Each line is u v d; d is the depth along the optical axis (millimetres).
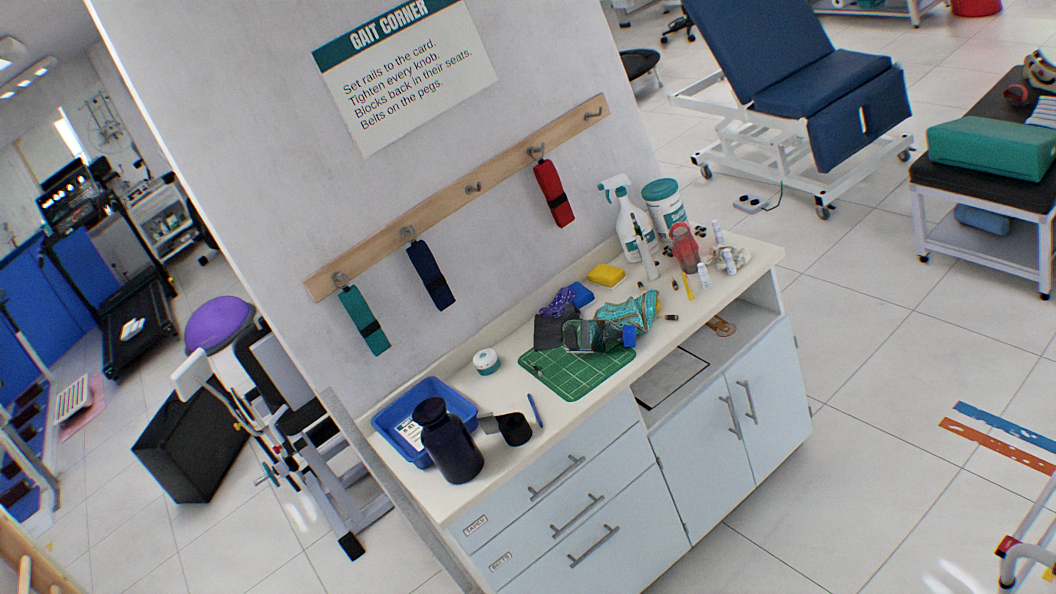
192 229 7294
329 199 1826
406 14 1783
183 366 2535
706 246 2184
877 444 2356
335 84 1744
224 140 1643
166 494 3771
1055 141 2377
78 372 6018
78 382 5407
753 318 2206
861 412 2499
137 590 3158
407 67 1828
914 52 4806
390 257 1958
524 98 2033
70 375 6056
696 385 2068
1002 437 2135
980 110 2911
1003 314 2553
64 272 5947
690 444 2086
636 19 8189
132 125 6992
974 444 2169
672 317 1947
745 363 2116
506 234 2125
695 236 2253
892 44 5058
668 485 2087
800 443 2392
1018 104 2779
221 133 1635
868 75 3343
